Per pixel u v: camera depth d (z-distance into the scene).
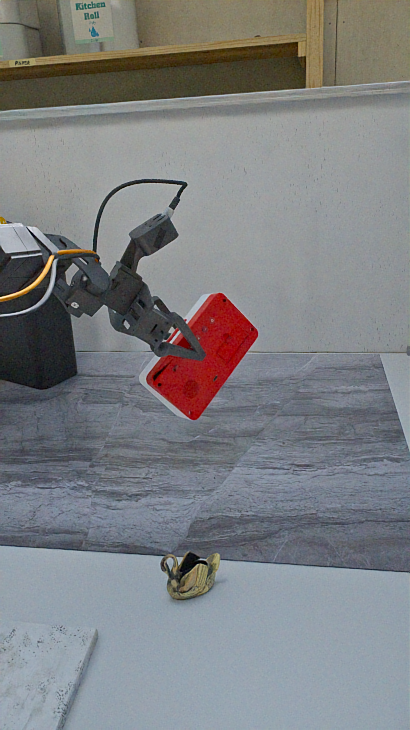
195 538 0.802
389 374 1.259
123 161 1.298
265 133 1.225
